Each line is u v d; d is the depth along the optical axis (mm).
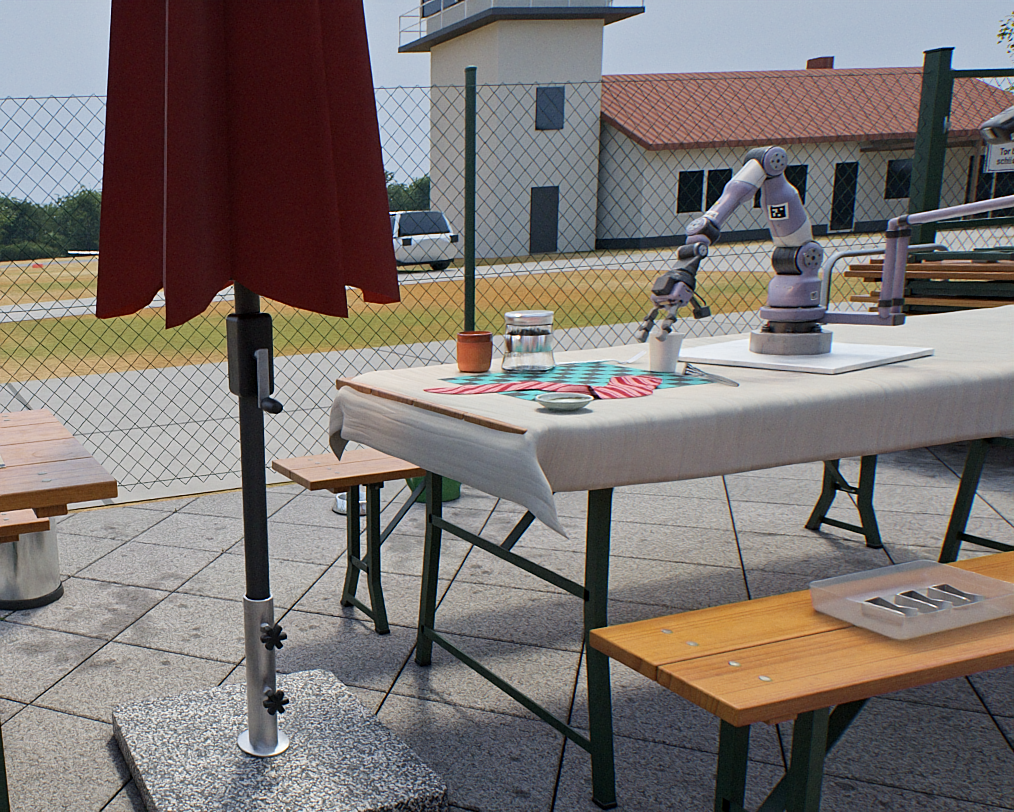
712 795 1767
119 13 1648
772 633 1387
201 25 1487
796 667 1281
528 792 1812
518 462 1525
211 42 1510
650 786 1806
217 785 1790
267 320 1705
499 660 2366
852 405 1658
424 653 2347
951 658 1278
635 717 2056
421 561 3097
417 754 1968
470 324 4288
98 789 1916
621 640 1396
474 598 2764
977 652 1290
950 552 2730
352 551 2679
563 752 1959
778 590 2681
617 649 1384
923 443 1723
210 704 2104
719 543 3084
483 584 2875
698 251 1927
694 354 2099
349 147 1595
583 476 1562
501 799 1796
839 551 2946
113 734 2128
